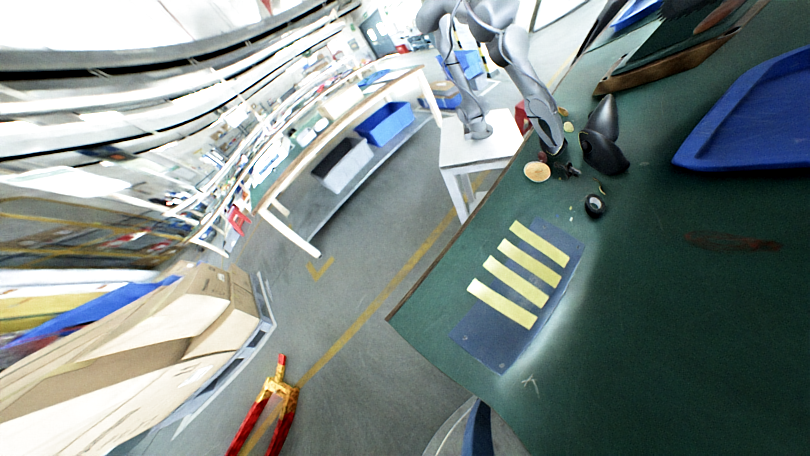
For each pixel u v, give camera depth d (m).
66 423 0.991
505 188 0.486
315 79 3.178
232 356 1.311
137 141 2.423
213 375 1.275
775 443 0.189
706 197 0.288
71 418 0.989
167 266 4.731
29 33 3.759
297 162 1.236
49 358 1.116
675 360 0.211
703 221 0.272
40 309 3.720
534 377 0.244
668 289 0.240
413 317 0.405
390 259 1.440
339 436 0.831
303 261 1.788
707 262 0.247
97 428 1.063
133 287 2.602
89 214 4.870
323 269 1.632
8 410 0.912
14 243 4.536
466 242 0.452
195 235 2.288
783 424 0.192
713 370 0.206
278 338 1.406
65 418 0.979
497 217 0.454
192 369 1.171
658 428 0.196
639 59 0.475
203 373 1.228
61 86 3.351
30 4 3.435
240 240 2.878
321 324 1.348
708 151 0.326
